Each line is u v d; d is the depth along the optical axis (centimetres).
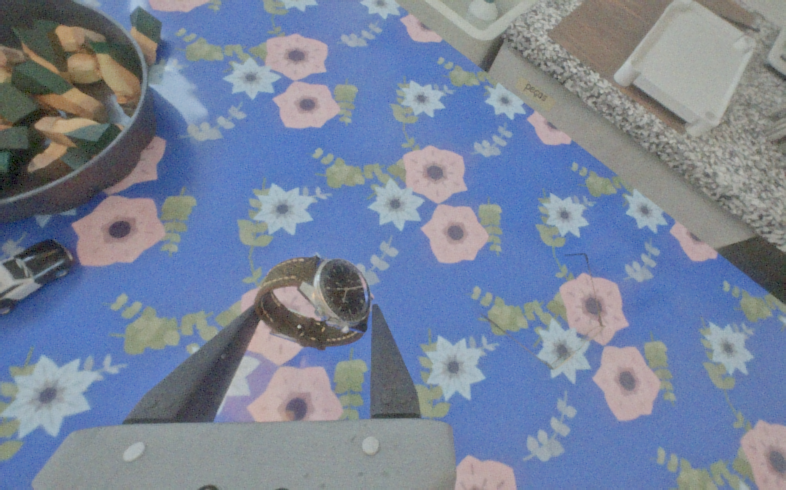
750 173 47.1
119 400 28.0
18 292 28.2
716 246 54.2
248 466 9.4
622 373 36.8
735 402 37.9
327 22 48.2
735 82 50.2
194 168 36.6
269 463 9.5
